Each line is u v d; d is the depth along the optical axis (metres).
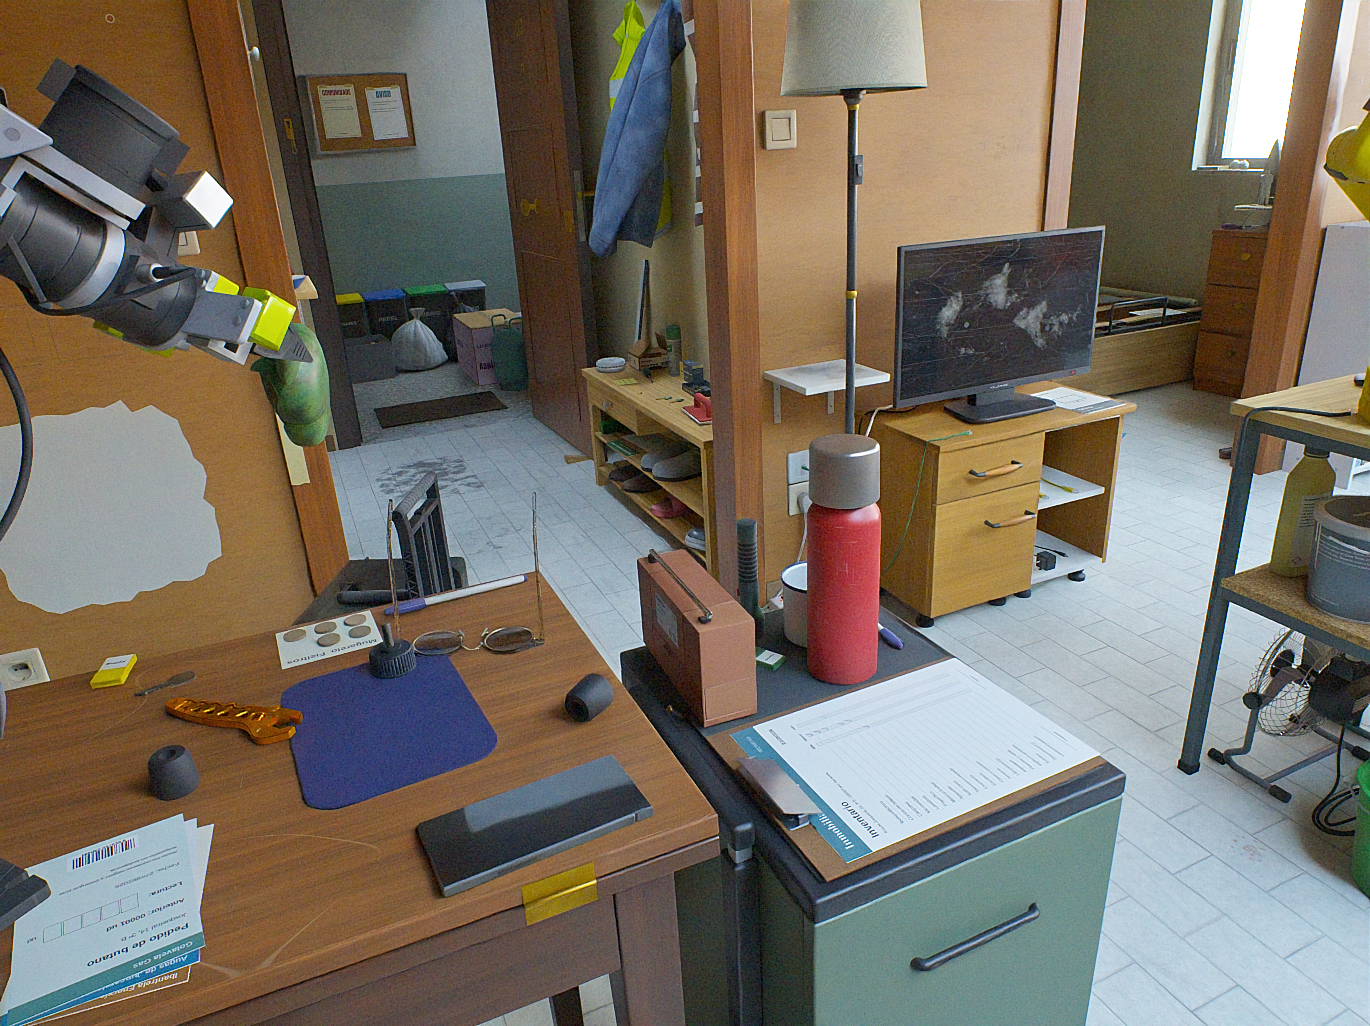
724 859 0.840
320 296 3.906
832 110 2.141
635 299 3.623
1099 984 1.355
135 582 1.841
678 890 1.097
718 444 2.390
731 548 2.445
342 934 0.564
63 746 0.767
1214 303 4.126
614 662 2.297
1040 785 0.848
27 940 0.567
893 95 2.194
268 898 0.595
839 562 0.972
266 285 1.759
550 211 3.608
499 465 3.814
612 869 0.626
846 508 0.950
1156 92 4.634
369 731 0.763
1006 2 2.239
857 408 2.442
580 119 3.796
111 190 0.484
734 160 2.069
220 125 1.645
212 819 0.671
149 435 1.768
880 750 0.909
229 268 1.734
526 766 0.712
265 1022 0.572
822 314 2.306
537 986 0.656
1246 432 1.531
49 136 0.472
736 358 2.231
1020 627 2.350
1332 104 2.810
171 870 0.620
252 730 0.761
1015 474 2.257
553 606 0.963
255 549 1.919
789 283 2.239
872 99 2.174
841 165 2.196
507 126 3.882
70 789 0.712
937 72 2.223
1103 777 0.863
